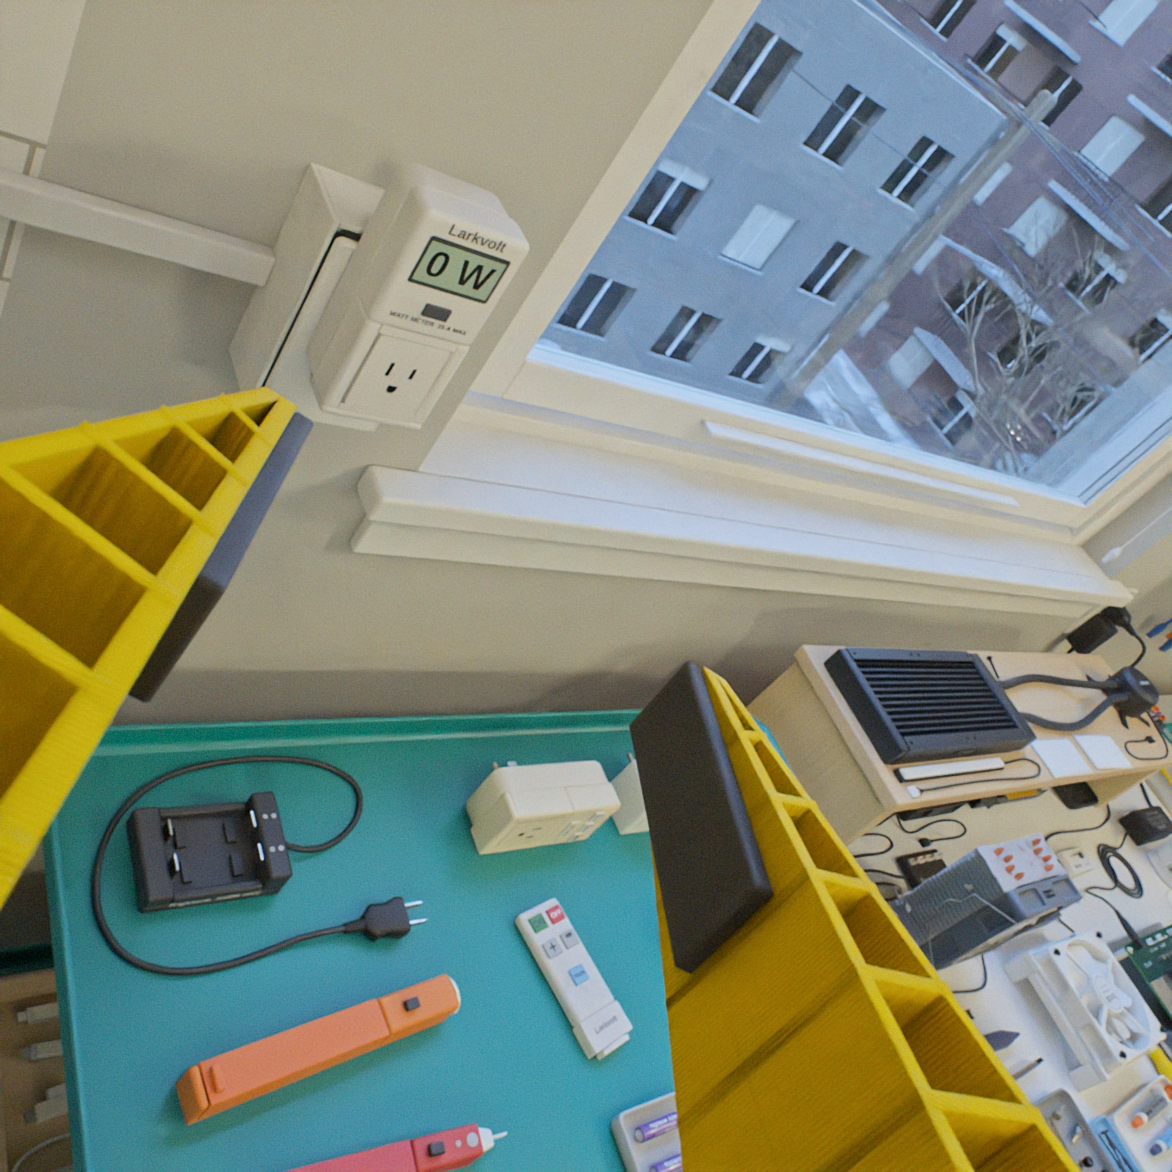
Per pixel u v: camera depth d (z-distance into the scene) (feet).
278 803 2.333
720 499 3.102
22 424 1.811
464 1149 1.978
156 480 0.189
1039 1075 3.216
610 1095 2.313
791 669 3.361
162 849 2.040
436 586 2.717
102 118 1.463
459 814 2.606
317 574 2.477
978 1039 0.224
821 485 3.545
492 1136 2.051
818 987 0.218
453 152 1.728
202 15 1.409
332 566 2.475
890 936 0.249
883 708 3.133
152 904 1.976
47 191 1.481
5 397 1.755
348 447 2.179
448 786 2.647
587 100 1.752
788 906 0.240
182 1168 1.754
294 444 0.267
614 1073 2.357
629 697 3.779
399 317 1.529
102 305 1.692
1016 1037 3.217
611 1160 2.209
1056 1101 3.166
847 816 3.153
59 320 1.683
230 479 0.213
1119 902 4.263
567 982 2.408
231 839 2.166
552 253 1.985
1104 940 3.989
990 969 3.443
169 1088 1.824
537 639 3.160
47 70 1.387
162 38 1.412
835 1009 0.211
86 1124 1.657
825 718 3.243
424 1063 2.118
